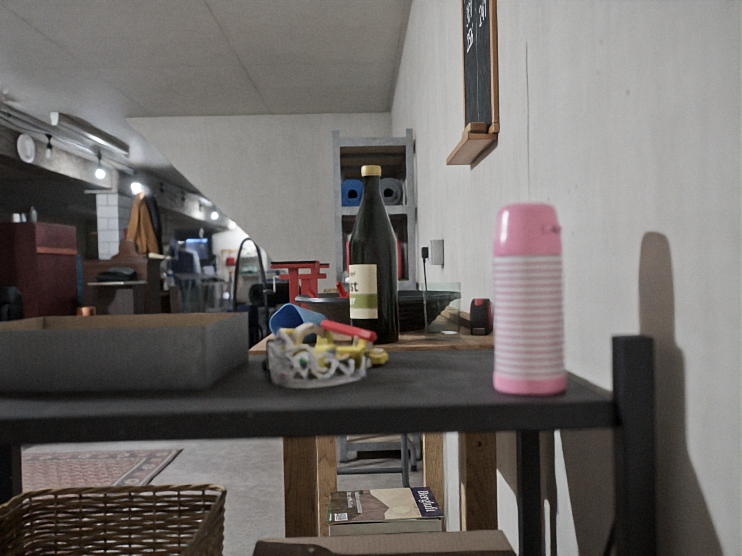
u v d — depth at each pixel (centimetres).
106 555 90.1
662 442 59.9
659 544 61.1
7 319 470.3
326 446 181.6
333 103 498.5
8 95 455.2
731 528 48.9
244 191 530.7
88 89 445.2
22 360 68.2
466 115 158.9
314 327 85.1
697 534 54.0
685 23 53.9
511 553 83.9
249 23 333.7
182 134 529.1
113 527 90.4
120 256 710.3
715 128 49.8
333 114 531.1
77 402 62.9
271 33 348.5
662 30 58.0
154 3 306.2
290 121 530.5
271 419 57.6
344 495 170.6
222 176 530.2
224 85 443.5
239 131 529.9
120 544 90.5
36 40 350.5
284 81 437.5
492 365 80.0
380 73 424.7
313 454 106.9
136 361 68.0
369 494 170.9
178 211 1042.9
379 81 442.8
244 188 530.7
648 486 56.8
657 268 60.1
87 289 708.4
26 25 329.3
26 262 653.3
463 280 174.9
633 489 56.8
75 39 350.4
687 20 53.6
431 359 86.4
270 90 458.4
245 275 1528.4
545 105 94.7
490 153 135.0
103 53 373.6
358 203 321.0
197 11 316.8
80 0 300.9
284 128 530.5
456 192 183.7
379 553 84.8
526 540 95.1
